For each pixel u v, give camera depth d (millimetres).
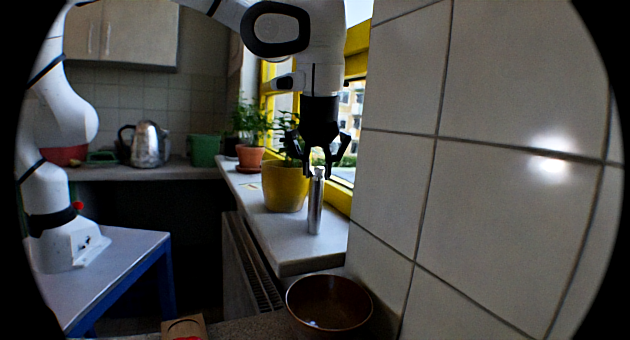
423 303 293
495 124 221
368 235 388
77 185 1140
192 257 1867
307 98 465
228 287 1105
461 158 252
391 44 338
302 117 487
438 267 276
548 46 176
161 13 1328
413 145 309
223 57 1809
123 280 553
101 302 474
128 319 1372
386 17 344
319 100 460
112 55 1270
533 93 190
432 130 283
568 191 169
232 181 856
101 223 1477
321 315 393
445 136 269
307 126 507
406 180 319
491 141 225
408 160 316
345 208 627
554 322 172
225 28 1771
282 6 390
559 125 174
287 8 390
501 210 216
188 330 332
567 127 169
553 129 179
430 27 280
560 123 174
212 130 1875
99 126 1555
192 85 1754
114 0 1207
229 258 1041
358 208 410
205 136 1403
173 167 1388
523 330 192
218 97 1845
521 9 191
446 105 266
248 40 407
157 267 762
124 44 1284
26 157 439
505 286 210
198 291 1707
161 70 1595
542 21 178
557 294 171
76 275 507
